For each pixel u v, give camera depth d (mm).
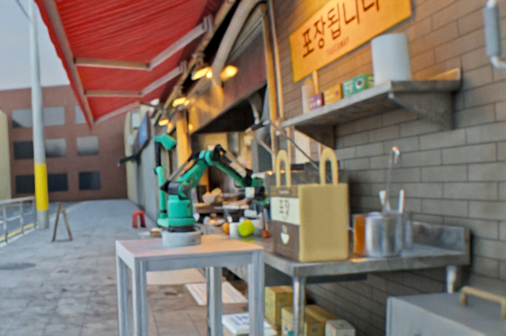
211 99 5263
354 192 2023
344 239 1325
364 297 1952
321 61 2252
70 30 3657
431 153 1445
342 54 2020
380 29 1679
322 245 1336
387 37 1398
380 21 1672
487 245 1205
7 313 4105
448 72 1313
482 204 1219
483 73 1180
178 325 3464
